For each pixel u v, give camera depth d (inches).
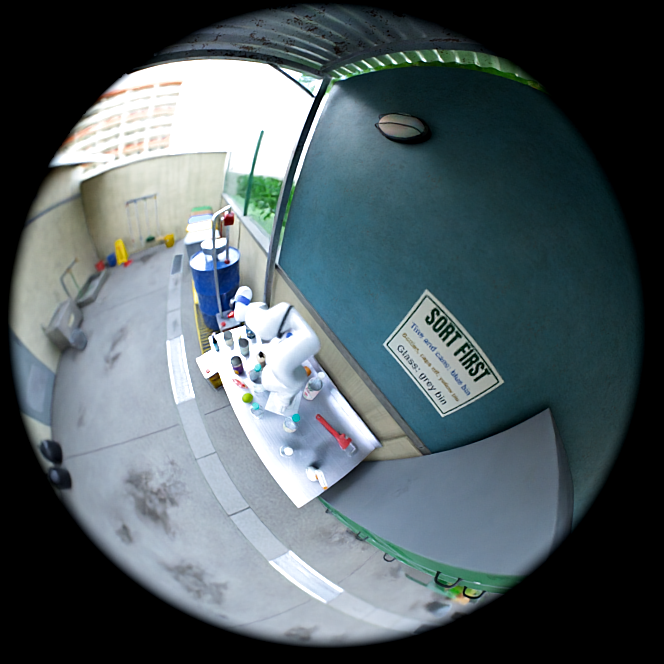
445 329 18.24
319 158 23.55
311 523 32.65
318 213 29.42
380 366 28.83
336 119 16.20
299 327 20.22
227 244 50.62
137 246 85.55
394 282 22.50
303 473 25.77
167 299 75.40
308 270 37.34
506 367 11.93
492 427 13.24
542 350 7.80
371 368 30.70
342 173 21.68
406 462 24.78
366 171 18.53
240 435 50.50
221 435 47.29
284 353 17.57
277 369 16.91
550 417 4.93
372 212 21.06
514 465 5.55
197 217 88.24
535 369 8.57
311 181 27.60
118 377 35.02
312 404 37.69
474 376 15.71
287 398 29.46
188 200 99.15
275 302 57.09
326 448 31.10
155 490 17.82
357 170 19.49
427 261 17.75
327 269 32.47
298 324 20.20
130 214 59.20
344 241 27.06
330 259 31.01
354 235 25.08
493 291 12.15
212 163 86.10
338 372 39.39
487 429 13.89
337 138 18.57
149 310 64.87
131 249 81.19
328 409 37.95
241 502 31.77
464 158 8.26
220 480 34.85
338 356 37.63
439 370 19.98
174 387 50.26
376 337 27.93
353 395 37.37
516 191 5.78
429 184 13.25
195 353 64.57
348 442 32.28
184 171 73.44
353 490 25.77
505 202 7.43
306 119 17.31
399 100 7.85
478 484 7.65
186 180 81.95
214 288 56.34
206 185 100.63
